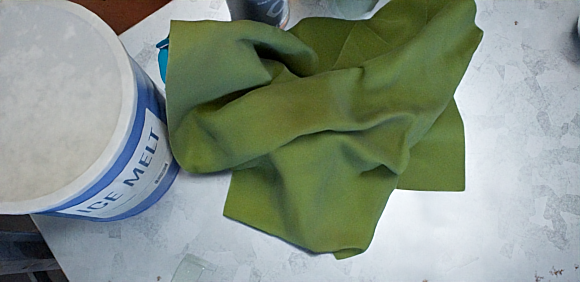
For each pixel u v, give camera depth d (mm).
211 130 465
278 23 520
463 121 519
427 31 499
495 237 495
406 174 508
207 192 510
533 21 539
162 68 427
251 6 466
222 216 505
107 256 499
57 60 364
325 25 523
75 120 355
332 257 494
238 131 452
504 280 486
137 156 394
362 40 523
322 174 462
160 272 495
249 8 470
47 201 342
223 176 513
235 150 459
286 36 449
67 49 366
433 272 489
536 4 543
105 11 911
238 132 452
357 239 485
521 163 509
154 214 507
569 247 491
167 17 550
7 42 368
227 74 419
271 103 446
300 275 491
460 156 510
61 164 349
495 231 496
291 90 453
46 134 353
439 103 498
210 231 502
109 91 359
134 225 505
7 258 457
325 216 481
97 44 366
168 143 459
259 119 445
